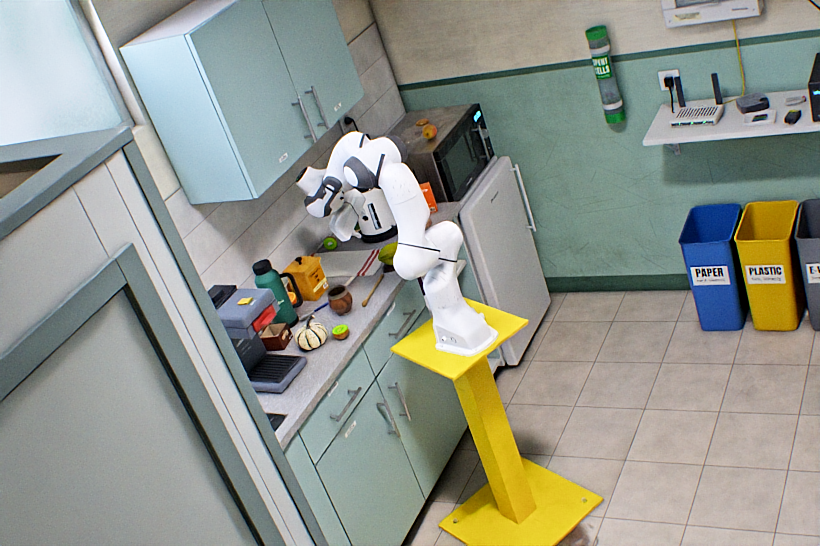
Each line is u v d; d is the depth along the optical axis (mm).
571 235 4754
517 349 4491
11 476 1326
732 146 4157
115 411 1490
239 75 3239
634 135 4319
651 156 4342
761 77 3939
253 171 3290
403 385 3694
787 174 4123
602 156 4444
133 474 1517
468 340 3225
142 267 1531
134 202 1535
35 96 2989
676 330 4414
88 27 3151
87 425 1443
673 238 4529
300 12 3532
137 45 3146
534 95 4413
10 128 2909
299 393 3226
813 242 3872
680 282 4644
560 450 3982
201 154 3300
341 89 3743
